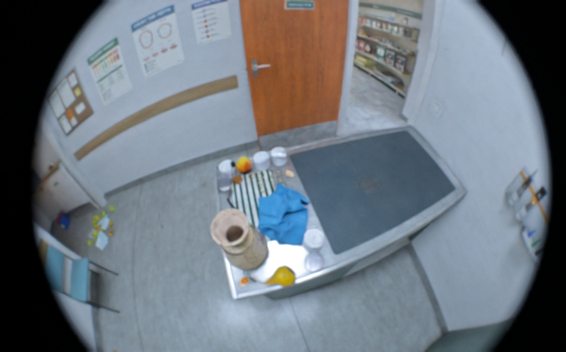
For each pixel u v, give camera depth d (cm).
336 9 108.7
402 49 262.7
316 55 143.5
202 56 124.7
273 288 54.4
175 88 136.3
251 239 49.2
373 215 69.2
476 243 67.6
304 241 60.6
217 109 171.2
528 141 26.9
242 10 94.0
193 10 87.4
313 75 159.4
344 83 180.0
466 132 66.1
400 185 77.5
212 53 126.2
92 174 146.1
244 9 93.8
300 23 115.4
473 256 69.2
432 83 77.5
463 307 70.1
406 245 141.4
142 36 82.6
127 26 66.6
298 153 90.4
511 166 40.4
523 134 29.1
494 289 46.6
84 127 103.5
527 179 28.4
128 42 78.8
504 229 46.6
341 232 65.8
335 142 95.9
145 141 160.4
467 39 38.8
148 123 148.0
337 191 76.7
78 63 55.0
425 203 70.9
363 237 64.0
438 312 95.8
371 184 78.3
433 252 108.3
